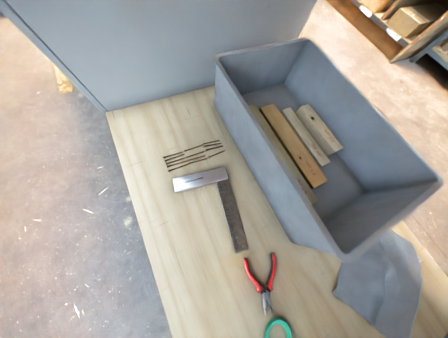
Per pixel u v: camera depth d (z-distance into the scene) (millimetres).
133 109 489
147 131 468
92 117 663
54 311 433
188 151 463
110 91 424
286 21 478
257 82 540
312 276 387
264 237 404
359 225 321
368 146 438
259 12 418
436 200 759
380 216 314
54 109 652
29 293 439
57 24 277
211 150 475
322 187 473
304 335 341
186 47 412
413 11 1041
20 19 256
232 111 415
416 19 1000
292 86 593
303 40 465
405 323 377
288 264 389
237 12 393
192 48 422
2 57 709
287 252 399
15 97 647
